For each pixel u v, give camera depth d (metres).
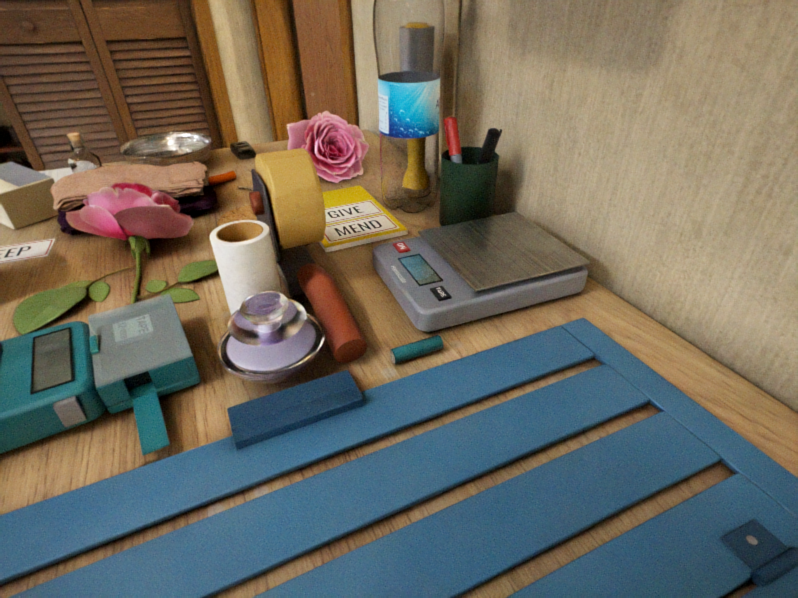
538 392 0.394
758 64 0.360
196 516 0.318
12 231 0.668
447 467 0.336
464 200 0.618
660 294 0.486
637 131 0.463
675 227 0.452
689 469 0.333
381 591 0.271
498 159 0.617
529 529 0.299
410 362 0.438
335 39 1.983
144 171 0.708
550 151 0.577
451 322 0.467
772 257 0.383
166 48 1.909
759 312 0.403
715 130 0.398
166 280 0.560
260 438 0.356
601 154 0.509
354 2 0.994
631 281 0.515
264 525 0.304
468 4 0.652
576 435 0.368
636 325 0.479
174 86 1.979
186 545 0.295
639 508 0.319
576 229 0.570
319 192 0.472
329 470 0.336
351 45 1.050
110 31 1.804
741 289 0.411
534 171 0.613
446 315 0.459
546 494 0.319
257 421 0.363
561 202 0.582
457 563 0.283
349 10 1.014
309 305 0.515
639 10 0.433
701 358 0.438
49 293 0.527
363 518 0.306
